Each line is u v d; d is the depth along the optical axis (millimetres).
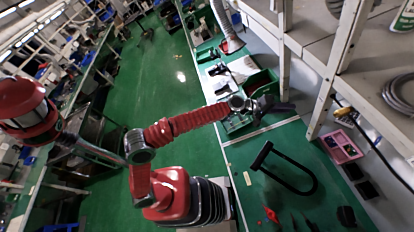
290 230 663
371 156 672
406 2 359
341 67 403
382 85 363
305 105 936
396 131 310
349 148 720
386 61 388
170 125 540
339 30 351
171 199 917
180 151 2114
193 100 2531
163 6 4128
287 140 875
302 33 571
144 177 652
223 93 1247
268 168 841
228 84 1277
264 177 825
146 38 5052
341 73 426
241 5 947
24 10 4983
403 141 302
